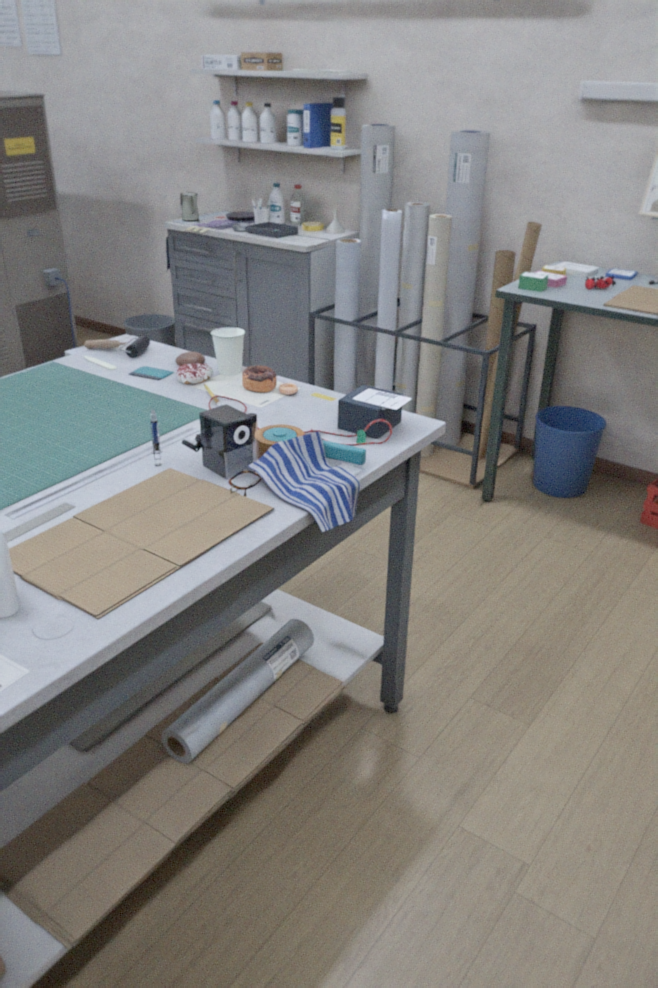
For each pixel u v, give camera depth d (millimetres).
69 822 1760
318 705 2082
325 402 2090
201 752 1938
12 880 1637
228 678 2031
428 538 3240
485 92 3411
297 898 1870
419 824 2051
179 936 1788
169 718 2034
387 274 3549
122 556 1442
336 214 3943
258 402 2083
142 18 4301
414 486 2042
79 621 1291
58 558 1434
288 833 2024
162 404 2059
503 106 3390
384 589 2934
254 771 1894
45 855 1688
